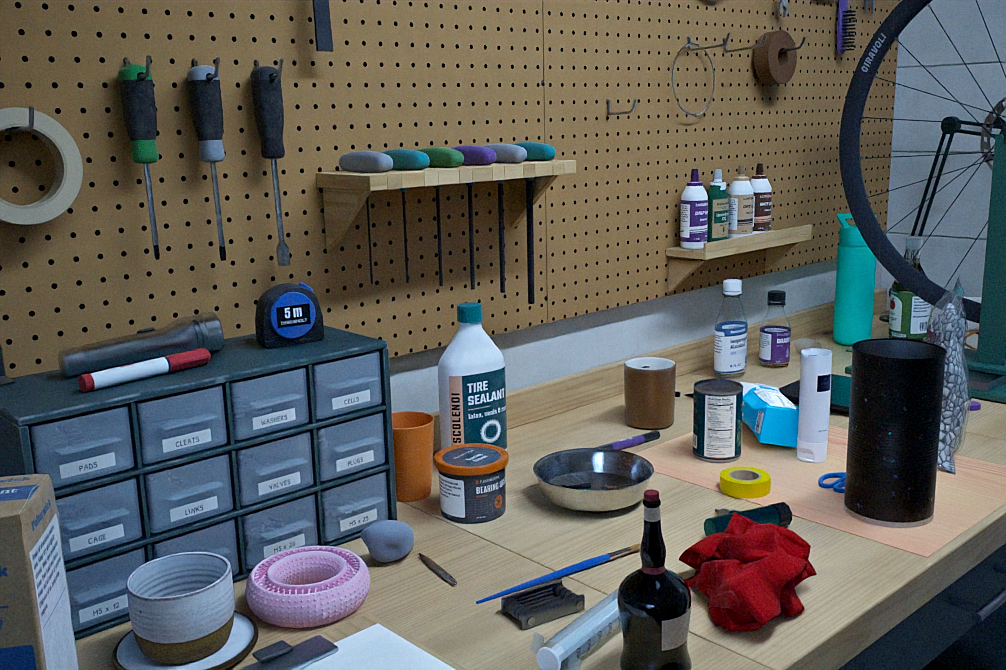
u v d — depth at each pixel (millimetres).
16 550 549
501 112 1399
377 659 871
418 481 1231
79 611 922
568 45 1468
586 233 1556
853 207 1825
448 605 973
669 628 813
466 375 1299
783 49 1773
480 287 1421
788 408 1372
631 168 1605
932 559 1043
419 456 1222
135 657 880
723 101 1745
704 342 1822
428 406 1420
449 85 1329
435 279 1363
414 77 1288
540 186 1382
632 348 1714
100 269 1051
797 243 1855
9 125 938
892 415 1094
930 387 1086
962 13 2060
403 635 913
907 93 2174
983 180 2085
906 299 1939
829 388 1315
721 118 1748
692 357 1803
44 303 1017
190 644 858
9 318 997
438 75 1314
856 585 991
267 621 940
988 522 1132
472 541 1117
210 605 863
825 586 991
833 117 2000
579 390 1606
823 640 893
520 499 1235
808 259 2017
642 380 1470
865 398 1112
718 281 1816
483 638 910
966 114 2088
